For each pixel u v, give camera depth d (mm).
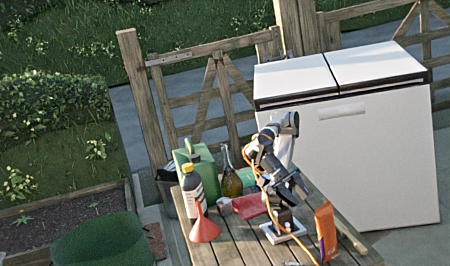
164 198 3926
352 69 3291
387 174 3223
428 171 3206
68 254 3089
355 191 3269
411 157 3182
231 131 4169
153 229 3737
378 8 4296
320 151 3194
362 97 3076
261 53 4048
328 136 3162
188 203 2184
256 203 2272
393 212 3302
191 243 2095
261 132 1905
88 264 2696
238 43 4001
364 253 1789
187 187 2159
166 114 4027
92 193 3985
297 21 4063
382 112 3100
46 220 3724
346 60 3503
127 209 3546
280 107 3113
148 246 2896
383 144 3163
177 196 2494
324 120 3131
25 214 3881
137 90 3959
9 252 3413
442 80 4588
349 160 3205
